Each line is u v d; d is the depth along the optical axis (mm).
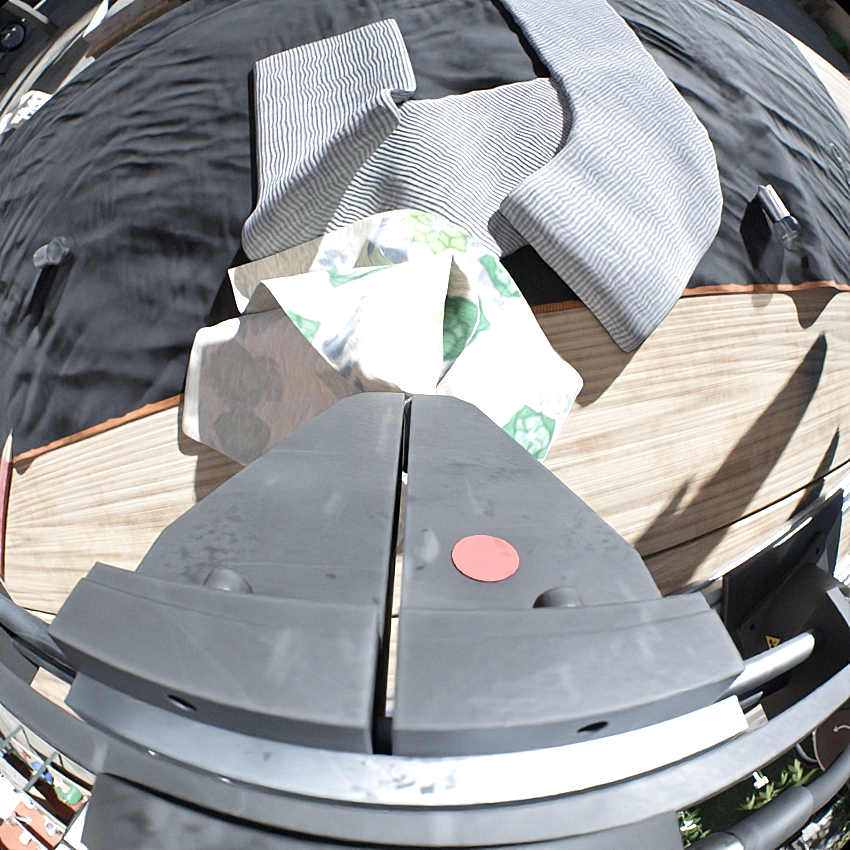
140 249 176
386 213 162
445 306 144
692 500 188
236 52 156
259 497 60
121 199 172
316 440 78
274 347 150
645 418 183
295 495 62
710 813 1416
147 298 180
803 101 136
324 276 139
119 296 180
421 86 155
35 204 170
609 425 184
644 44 147
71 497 199
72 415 190
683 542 197
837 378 175
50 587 212
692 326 176
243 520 55
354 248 169
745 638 169
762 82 140
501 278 162
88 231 174
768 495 187
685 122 150
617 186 155
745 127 150
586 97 153
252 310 156
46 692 240
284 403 173
